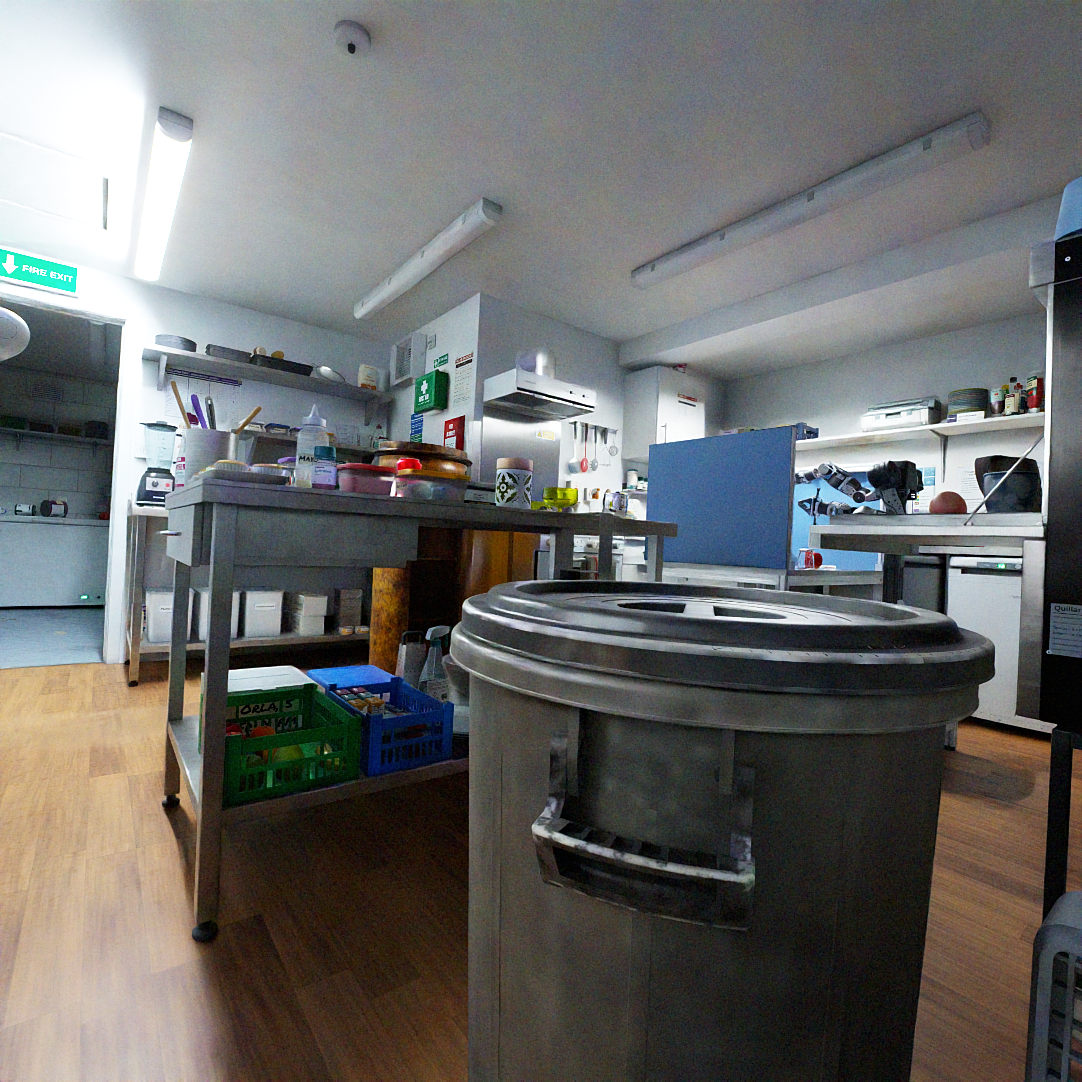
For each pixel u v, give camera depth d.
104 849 1.389
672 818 0.413
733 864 0.365
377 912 1.213
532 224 2.563
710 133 1.945
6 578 4.948
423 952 1.100
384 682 1.673
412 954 1.093
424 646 2.014
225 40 1.652
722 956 0.408
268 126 2.007
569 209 2.434
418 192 2.362
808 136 1.933
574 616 0.462
